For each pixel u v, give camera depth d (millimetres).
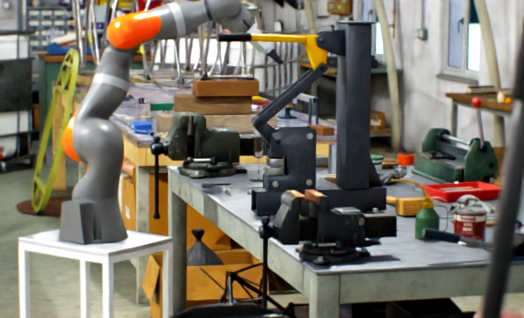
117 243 5050
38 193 10653
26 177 11480
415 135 13240
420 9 13029
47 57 12159
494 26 11410
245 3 7535
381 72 13438
